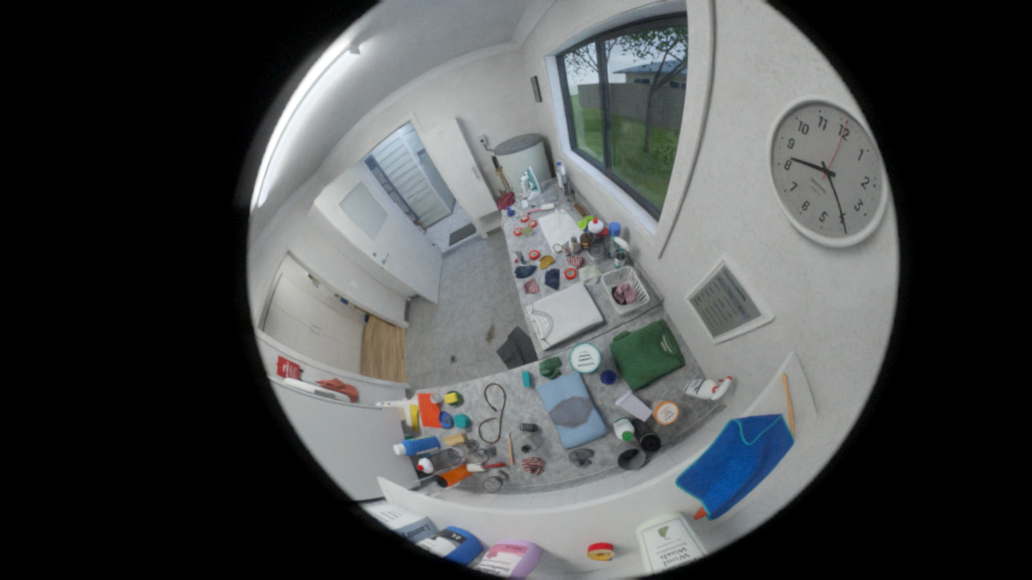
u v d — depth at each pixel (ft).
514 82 3.952
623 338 2.456
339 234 2.875
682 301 2.200
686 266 1.899
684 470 0.407
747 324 1.106
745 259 1.063
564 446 1.655
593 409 1.900
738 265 1.146
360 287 4.030
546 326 2.745
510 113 4.839
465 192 5.987
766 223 0.779
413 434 1.664
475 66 2.952
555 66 2.513
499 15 1.006
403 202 8.162
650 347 2.353
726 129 0.748
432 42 0.983
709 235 1.395
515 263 3.721
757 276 0.974
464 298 6.784
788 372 0.508
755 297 0.976
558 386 2.246
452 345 5.598
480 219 7.830
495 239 8.561
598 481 1.180
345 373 1.905
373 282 4.865
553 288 3.206
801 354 0.525
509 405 2.134
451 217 10.694
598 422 1.777
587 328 2.660
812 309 0.475
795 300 0.629
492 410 2.079
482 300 6.635
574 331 2.599
